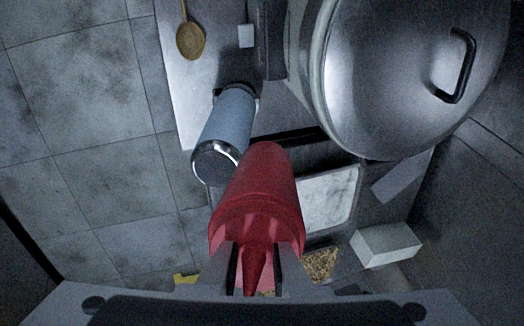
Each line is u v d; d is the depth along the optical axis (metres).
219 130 0.433
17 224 1.619
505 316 0.683
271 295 1.068
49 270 1.927
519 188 0.622
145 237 1.979
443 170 0.892
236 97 0.525
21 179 1.458
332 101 0.379
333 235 0.985
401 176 0.888
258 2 0.422
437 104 0.409
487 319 0.752
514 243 0.650
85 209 1.704
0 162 1.361
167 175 1.731
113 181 1.647
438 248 0.964
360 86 0.364
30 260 1.578
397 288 2.466
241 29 0.466
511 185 0.645
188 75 0.569
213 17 0.516
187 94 0.591
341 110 0.388
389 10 0.310
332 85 0.363
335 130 0.416
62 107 1.315
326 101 0.379
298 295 0.087
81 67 1.238
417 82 0.371
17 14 1.013
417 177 0.933
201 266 2.337
